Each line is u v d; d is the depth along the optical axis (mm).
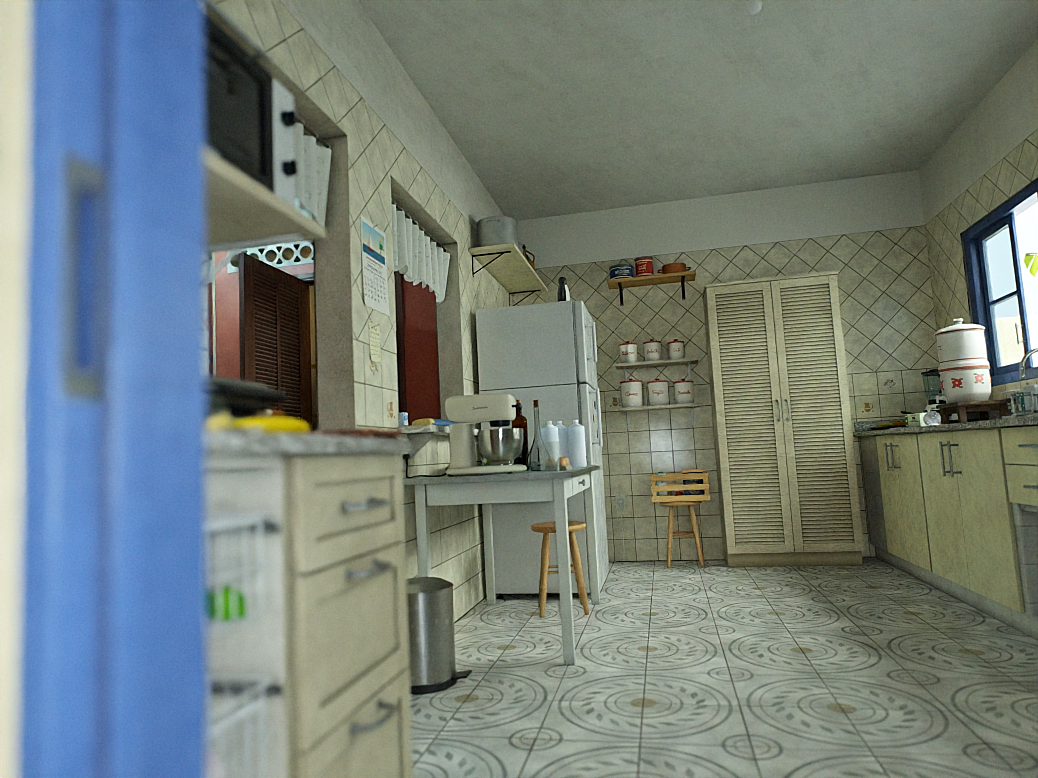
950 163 4290
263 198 1199
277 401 1241
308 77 2283
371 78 2832
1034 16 3088
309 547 1045
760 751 1798
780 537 4442
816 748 1799
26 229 474
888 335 4743
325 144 2527
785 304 4551
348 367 2473
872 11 2991
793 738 1867
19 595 449
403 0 2763
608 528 5048
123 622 485
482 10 2850
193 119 618
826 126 4062
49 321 463
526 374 3963
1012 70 3507
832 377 4448
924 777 1617
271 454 947
